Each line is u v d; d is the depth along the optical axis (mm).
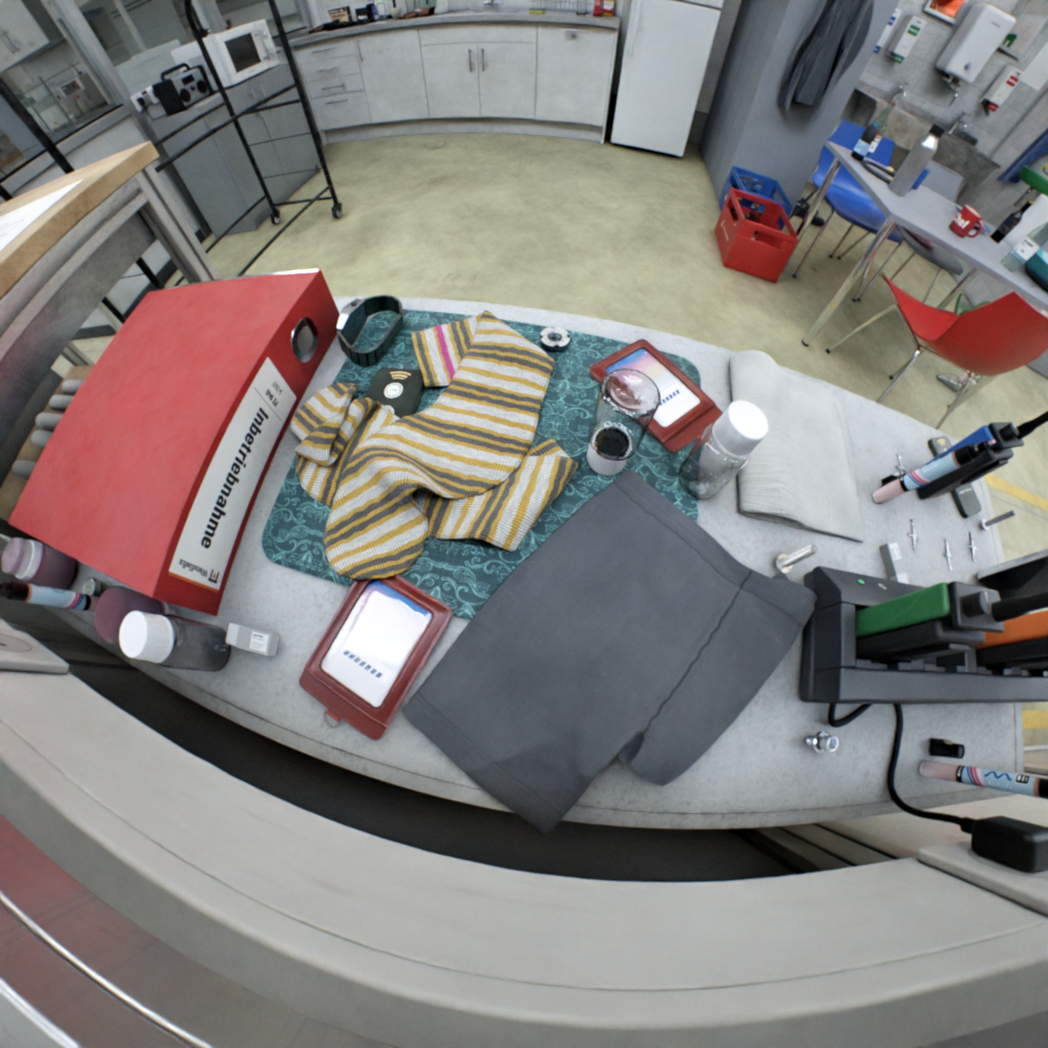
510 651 269
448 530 294
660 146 2100
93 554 213
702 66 1485
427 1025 67
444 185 1900
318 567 289
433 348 355
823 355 1455
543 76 1789
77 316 315
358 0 1530
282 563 289
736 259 1579
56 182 291
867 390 1400
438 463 312
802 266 1721
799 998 69
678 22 1281
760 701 258
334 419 290
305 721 251
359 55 1660
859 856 256
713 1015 68
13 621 318
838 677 214
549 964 93
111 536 218
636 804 235
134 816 98
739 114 1478
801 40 911
